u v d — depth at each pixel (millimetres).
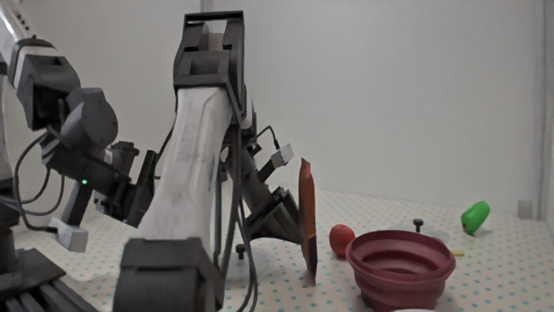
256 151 740
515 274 631
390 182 1170
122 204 513
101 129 426
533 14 873
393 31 1115
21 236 941
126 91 1280
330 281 668
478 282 620
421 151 1100
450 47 1017
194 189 319
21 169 973
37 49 463
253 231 661
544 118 860
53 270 623
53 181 1059
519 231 825
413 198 1129
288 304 599
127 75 1281
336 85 1256
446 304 565
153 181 529
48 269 626
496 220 913
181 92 406
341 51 1231
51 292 557
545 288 569
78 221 473
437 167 1074
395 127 1143
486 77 965
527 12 882
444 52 1029
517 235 804
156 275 263
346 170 1264
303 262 751
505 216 936
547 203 864
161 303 251
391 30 1119
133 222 516
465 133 1015
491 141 973
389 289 533
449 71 1026
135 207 499
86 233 454
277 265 743
